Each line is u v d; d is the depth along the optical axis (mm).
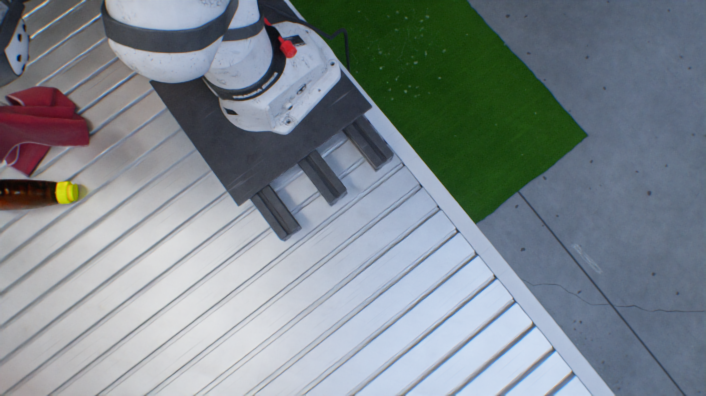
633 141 1536
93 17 842
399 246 749
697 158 1521
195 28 377
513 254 1469
